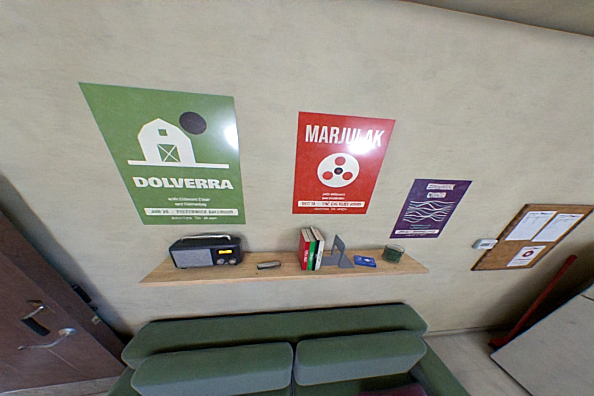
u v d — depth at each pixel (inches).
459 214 32.67
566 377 39.23
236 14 16.32
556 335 40.69
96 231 26.04
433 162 26.52
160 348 31.76
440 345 57.13
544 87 22.77
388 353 31.54
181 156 22.02
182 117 19.92
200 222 27.20
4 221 20.67
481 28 18.91
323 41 17.99
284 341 34.42
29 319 23.93
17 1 14.53
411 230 33.31
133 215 25.41
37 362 32.14
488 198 31.46
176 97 18.93
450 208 31.58
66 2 14.84
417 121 23.15
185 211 25.95
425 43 19.02
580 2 16.49
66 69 16.91
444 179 28.31
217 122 20.56
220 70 18.24
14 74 16.68
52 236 25.65
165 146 21.24
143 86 18.20
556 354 40.66
